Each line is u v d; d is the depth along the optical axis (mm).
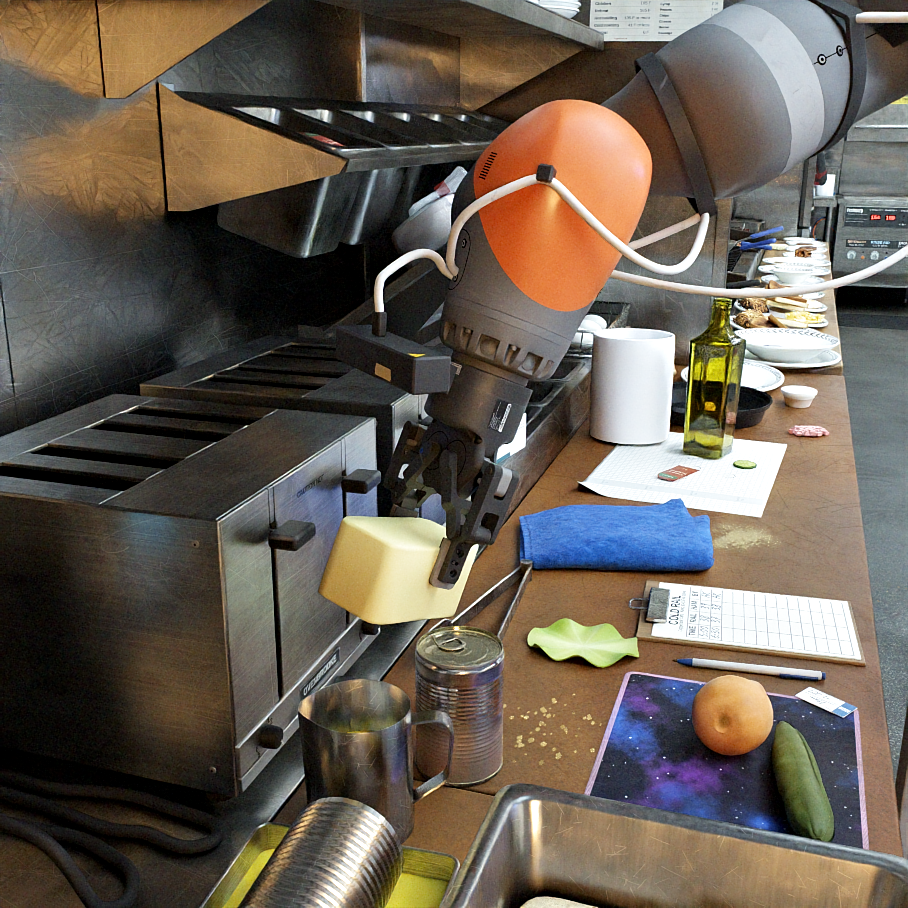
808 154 834
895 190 8583
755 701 882
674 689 1016
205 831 812
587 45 2095
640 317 2400
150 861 779
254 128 1237
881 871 627
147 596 793
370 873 650
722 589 1226
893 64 877
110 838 804
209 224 1402
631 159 753
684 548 1278
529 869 699
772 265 3954
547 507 1504
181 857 783
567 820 687
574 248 752
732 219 5021
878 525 3869
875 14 786
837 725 955
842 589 1240
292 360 1271
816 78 785
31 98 1062
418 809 839
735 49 778
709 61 782
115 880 759
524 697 1004
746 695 884
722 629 1129
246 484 831
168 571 780
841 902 640
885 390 5851
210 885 755
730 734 880
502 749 894
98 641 821
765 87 774
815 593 1229
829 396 2127
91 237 1172
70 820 817
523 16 1622
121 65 1153
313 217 1296
